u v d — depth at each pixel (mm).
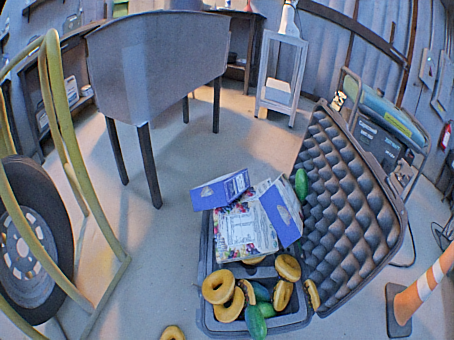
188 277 617
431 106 1098
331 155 479
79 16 898
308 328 510
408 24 940
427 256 634
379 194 296
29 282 189
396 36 1176
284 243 453
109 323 416
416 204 1045
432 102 1041
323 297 437
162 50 507
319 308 412
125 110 519
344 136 446
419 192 1202
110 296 485
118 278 535
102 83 500
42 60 226
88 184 362
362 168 364
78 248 524
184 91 733
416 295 347
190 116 1488
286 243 451
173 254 670
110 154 1043
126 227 707
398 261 664
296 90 1351
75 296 311
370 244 299
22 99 563
